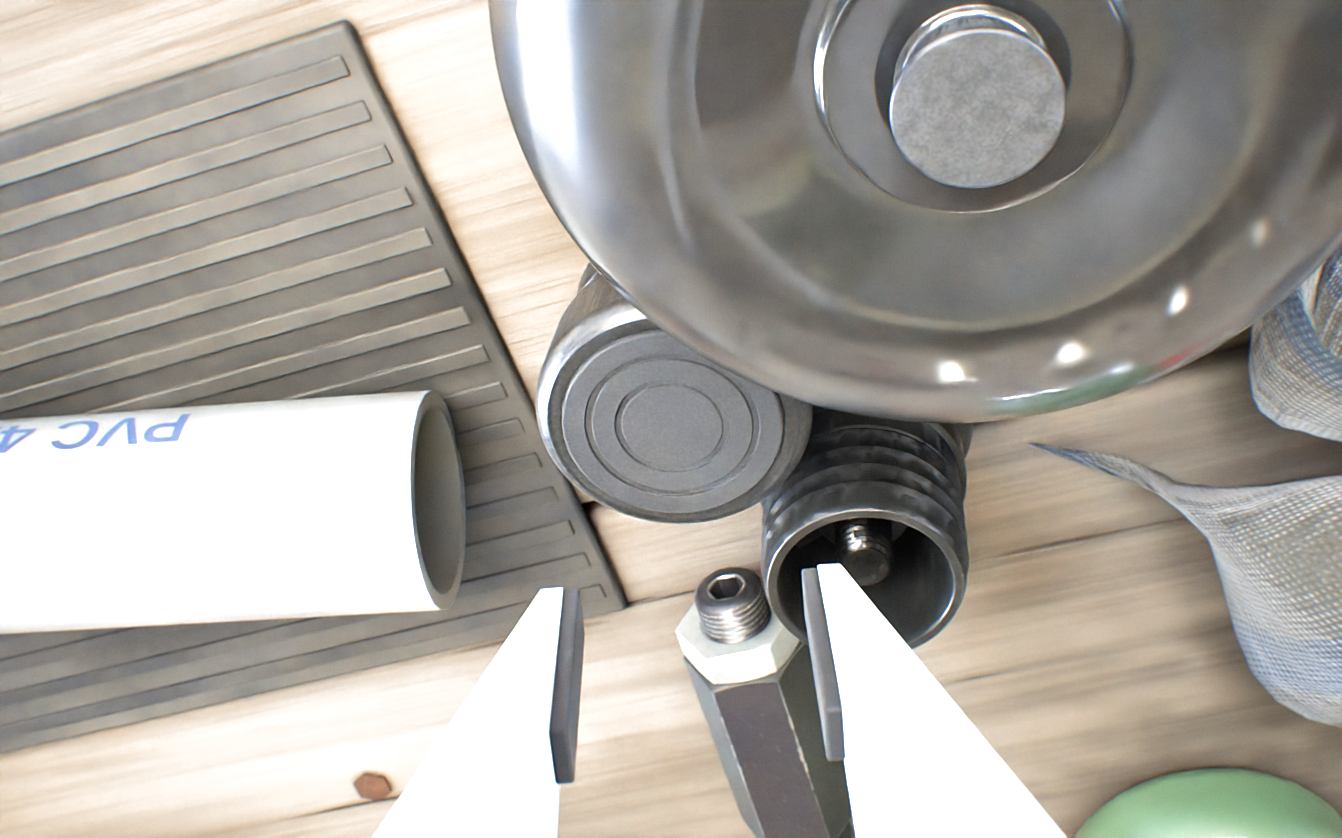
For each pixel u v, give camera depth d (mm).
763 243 230
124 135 334
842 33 213
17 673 416
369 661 406
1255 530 333
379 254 345
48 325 360
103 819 448
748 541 385
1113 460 361
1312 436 361
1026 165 212
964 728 179
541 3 218
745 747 384
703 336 243
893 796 168
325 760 431
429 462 370
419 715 421
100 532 340
